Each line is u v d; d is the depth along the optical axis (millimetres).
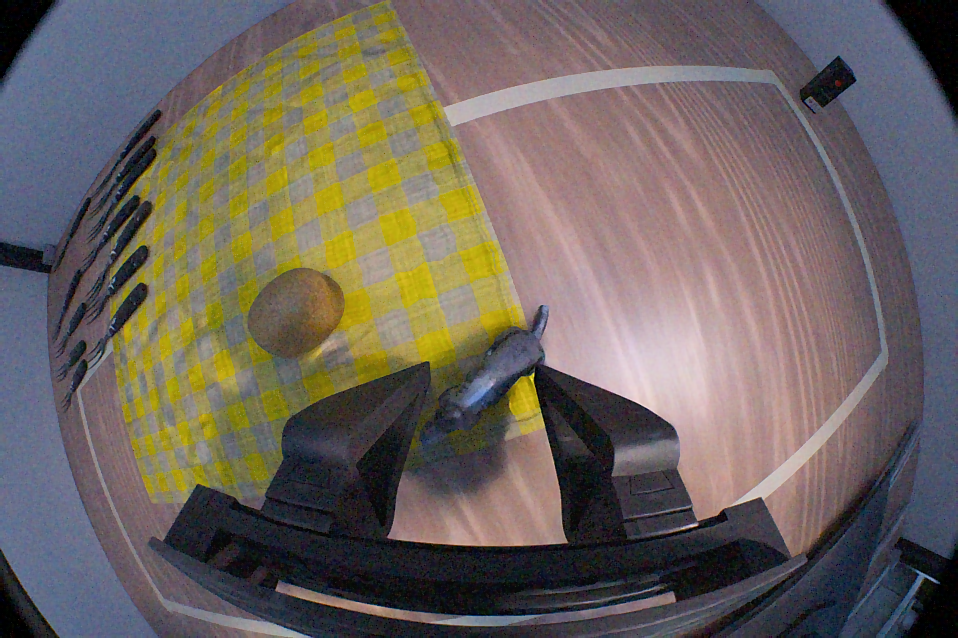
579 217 166
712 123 161
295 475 67
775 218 155
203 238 182
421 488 166
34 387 172
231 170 184
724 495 152
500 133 171
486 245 168
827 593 105
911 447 105
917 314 126
